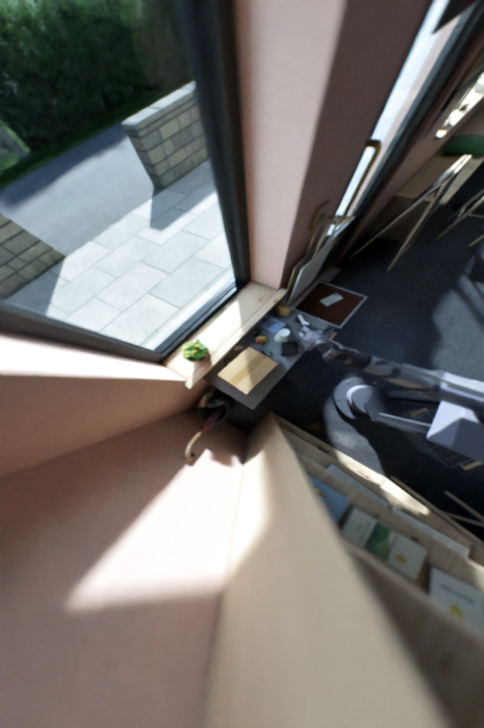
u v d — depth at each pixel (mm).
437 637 217
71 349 415
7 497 324
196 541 427
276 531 356
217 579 375
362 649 158
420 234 1974
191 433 951
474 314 1588
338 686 153
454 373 1437
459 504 1158
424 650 215
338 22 238
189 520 469
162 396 712
